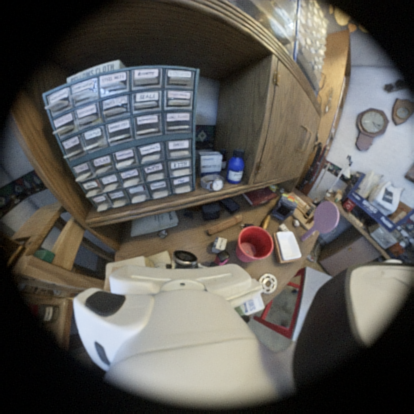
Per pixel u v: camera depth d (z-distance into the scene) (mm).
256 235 290
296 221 382
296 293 431
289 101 164
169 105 205
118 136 132
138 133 140
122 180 155
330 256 495
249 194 463
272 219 422
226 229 373
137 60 76
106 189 144
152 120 121
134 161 172
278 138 234
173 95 109
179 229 352
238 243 236
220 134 373
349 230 445
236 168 265
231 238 341
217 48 84
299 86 135
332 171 672
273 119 187
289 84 128
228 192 275
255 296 68
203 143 450
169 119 133
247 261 247
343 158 510
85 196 130
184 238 325
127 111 151
